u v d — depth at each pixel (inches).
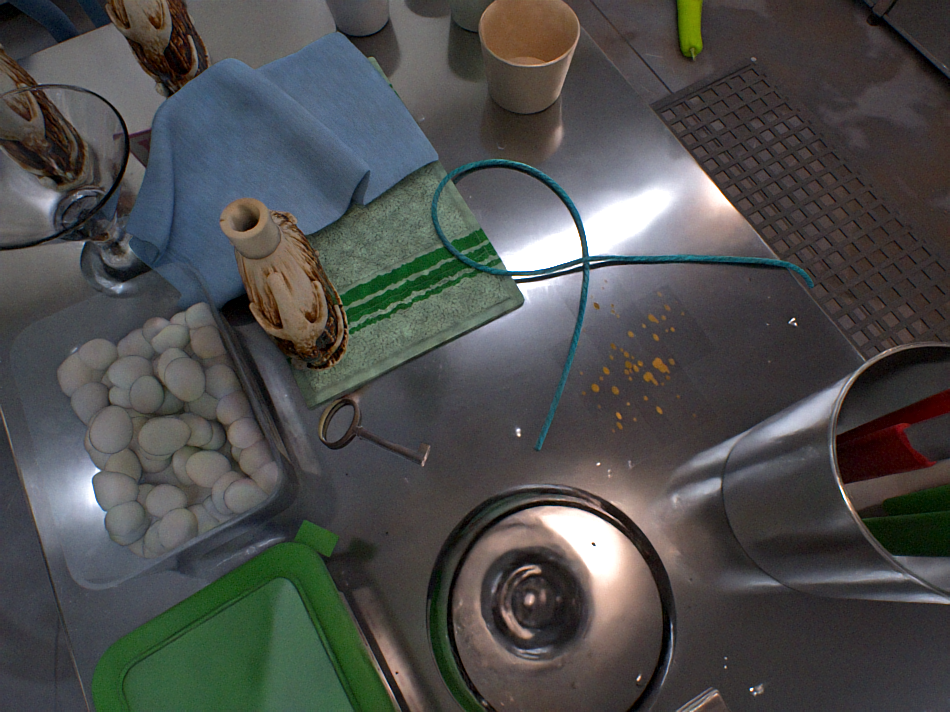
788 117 60.95
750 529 14.07
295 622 11.84
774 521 12.85
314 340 14.38
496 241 18.15
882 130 60.48
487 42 19.09
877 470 11.27
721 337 16.96
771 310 17.24
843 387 10.92
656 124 19.62
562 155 19.23
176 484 14.73
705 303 17.34
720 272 17.69
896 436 10.29
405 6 21.61
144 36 17.47
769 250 17.92
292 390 16.56
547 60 20.30
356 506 15.44
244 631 11.80
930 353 11.50
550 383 16.54
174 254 17.90
